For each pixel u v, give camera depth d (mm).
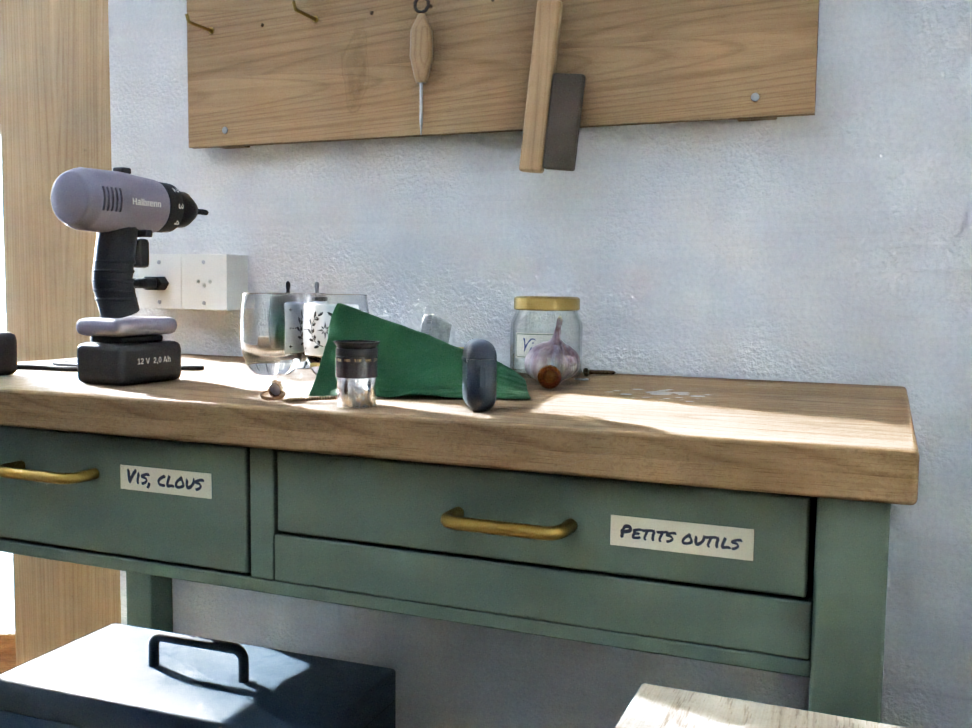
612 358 1129
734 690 1103
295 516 800
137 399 830
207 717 969
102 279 919
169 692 1027
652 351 1111
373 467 768
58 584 1572
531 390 921
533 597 723
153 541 859
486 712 1225
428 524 753
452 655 1238
